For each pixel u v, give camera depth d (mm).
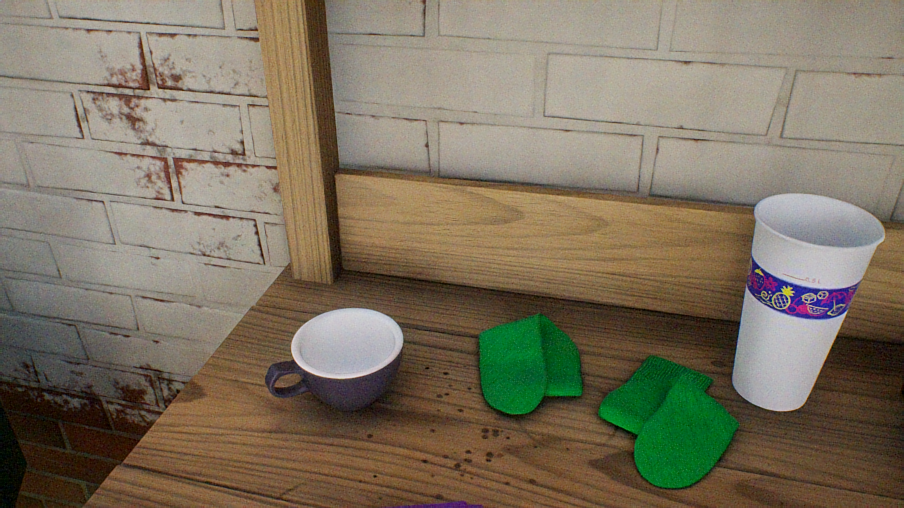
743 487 530
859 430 578
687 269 690
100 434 1195
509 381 624
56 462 1272
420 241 756
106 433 1191
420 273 776
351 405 585
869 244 504
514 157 747
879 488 528
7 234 1015
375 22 714
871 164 658
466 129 746
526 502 523
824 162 668
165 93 826
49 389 1174
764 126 666
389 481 542
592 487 533
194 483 541
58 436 1229
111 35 802
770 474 543
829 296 526
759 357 580
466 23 692
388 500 527
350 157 800
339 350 643
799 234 588
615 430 584
